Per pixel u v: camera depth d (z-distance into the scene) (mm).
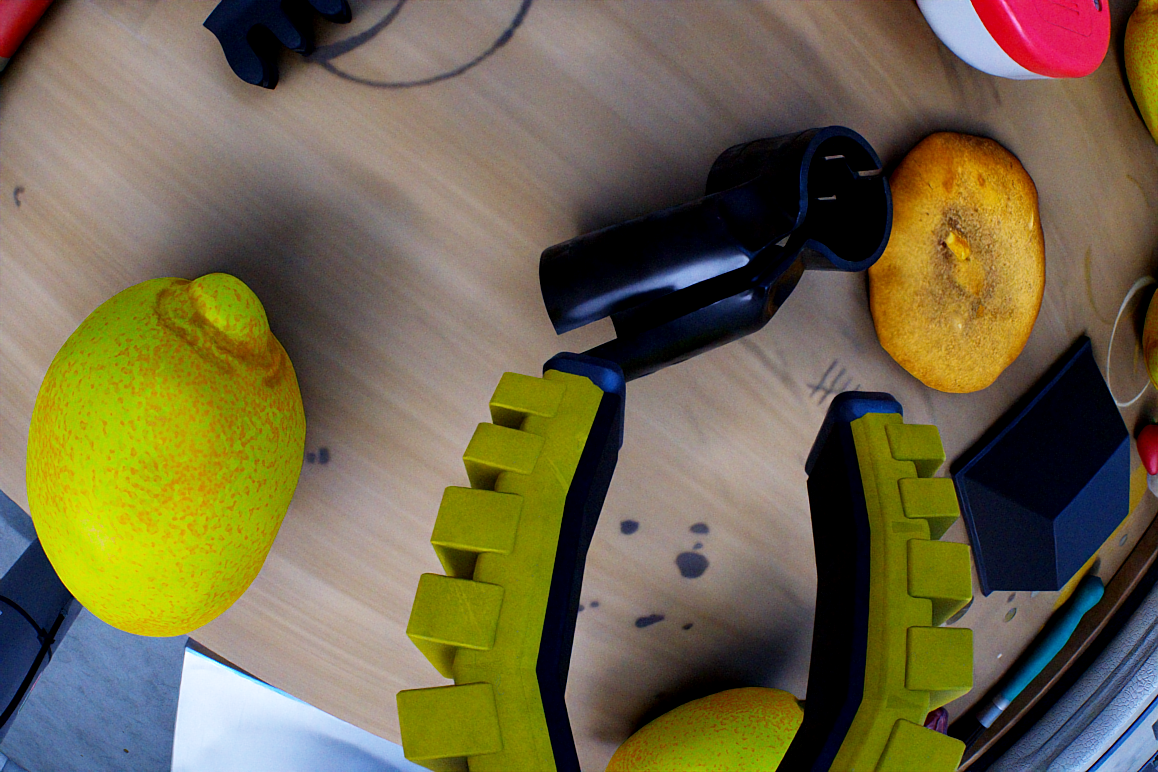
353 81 138
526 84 145
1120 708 225
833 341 183
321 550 182
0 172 120
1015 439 200
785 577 213
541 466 91
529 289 164
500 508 86
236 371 109
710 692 231
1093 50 105
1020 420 202
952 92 159
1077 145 171
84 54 116
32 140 120
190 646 248
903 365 180
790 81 153
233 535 108
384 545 184
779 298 134
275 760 281
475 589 77
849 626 74
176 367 97
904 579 76
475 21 137
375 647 199
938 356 176
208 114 133
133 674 1257
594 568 198
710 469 191
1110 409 180
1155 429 216
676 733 193
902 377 192
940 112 161
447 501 86
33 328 140
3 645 693
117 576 93
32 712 1281
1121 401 223
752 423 188
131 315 98
